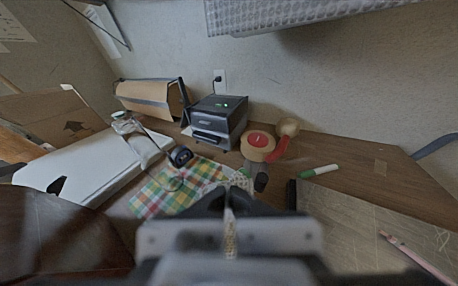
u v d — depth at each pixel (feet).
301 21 0.648
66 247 0.434
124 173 1.096
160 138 1.545
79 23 2.686
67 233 0.487
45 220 0.467
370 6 0.517
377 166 1.011
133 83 2.247
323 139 1.367
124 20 2.016
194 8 1.375
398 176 0.921
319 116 1.416
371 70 0.998
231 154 1.304
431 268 0.424
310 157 1.163
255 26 0.720
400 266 0.450
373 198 0.810
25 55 2.224
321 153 1.193
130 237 0.756
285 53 1.213
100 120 1.945
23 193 0.509
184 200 0.918
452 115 0.932
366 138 1.315
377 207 0.615
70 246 0.448
